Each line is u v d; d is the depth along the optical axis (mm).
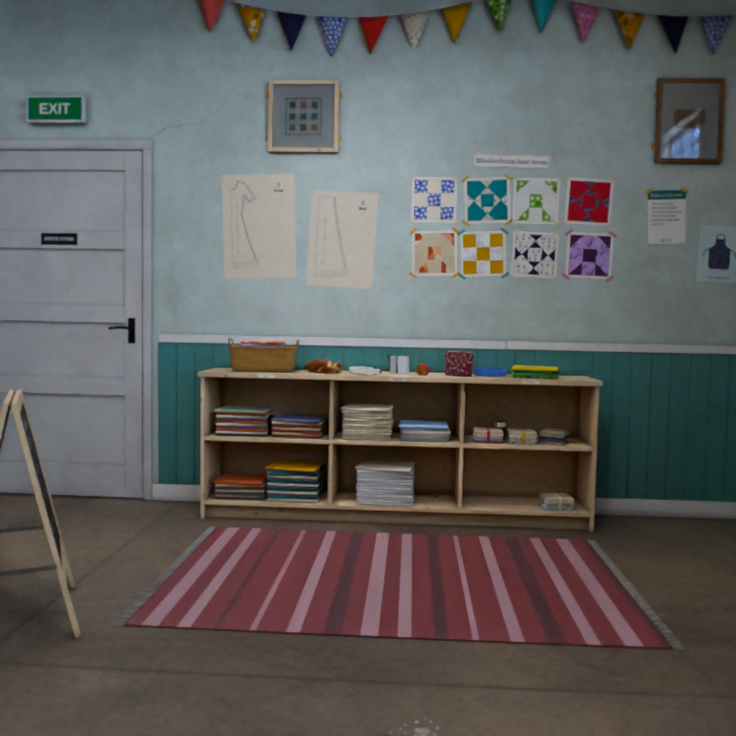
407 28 3914
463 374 3754
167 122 4047
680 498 4010
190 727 1863
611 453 4015
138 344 4139
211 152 4043
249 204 4048
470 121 3953
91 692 2025
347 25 3957
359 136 3992
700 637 2462
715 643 2417
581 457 3916
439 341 4025
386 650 2328
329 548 3348
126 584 2855
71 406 4199
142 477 4188
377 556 3247
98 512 3894
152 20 4015
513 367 3748
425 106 3961
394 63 3956
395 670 2195
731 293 3932
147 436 4154
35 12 4049
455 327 4029
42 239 4129
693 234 3924
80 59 4052
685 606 2736
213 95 4022
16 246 4143
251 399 4097
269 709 1959
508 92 3931
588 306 3980
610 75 3895
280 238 4051
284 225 4045
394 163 3990
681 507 4007
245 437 3788
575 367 3996
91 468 4202
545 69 3912
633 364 3978
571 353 3993
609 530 3742
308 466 3863
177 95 4034
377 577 2980
